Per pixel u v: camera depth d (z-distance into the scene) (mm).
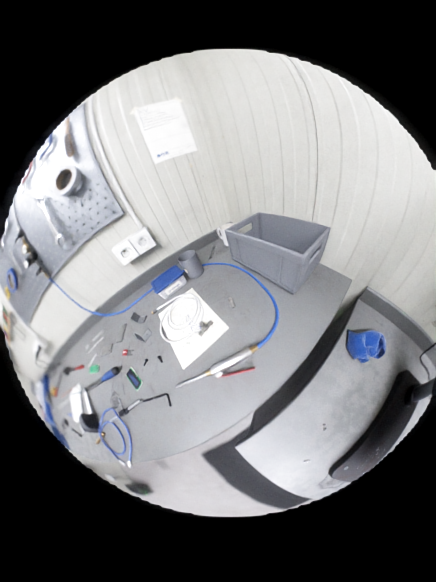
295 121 158
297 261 254
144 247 462
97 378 260
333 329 406
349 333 249
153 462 346
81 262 338
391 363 149
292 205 363
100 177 238
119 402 201
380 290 242
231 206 630
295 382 324
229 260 537
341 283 323
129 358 312
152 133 257
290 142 219
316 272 379
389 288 211
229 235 417
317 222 328
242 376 237
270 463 108
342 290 307
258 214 478
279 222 428
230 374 234
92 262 375
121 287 514
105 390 231
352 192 192
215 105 228
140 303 485
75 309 375
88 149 138
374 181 128
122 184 317
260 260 372
